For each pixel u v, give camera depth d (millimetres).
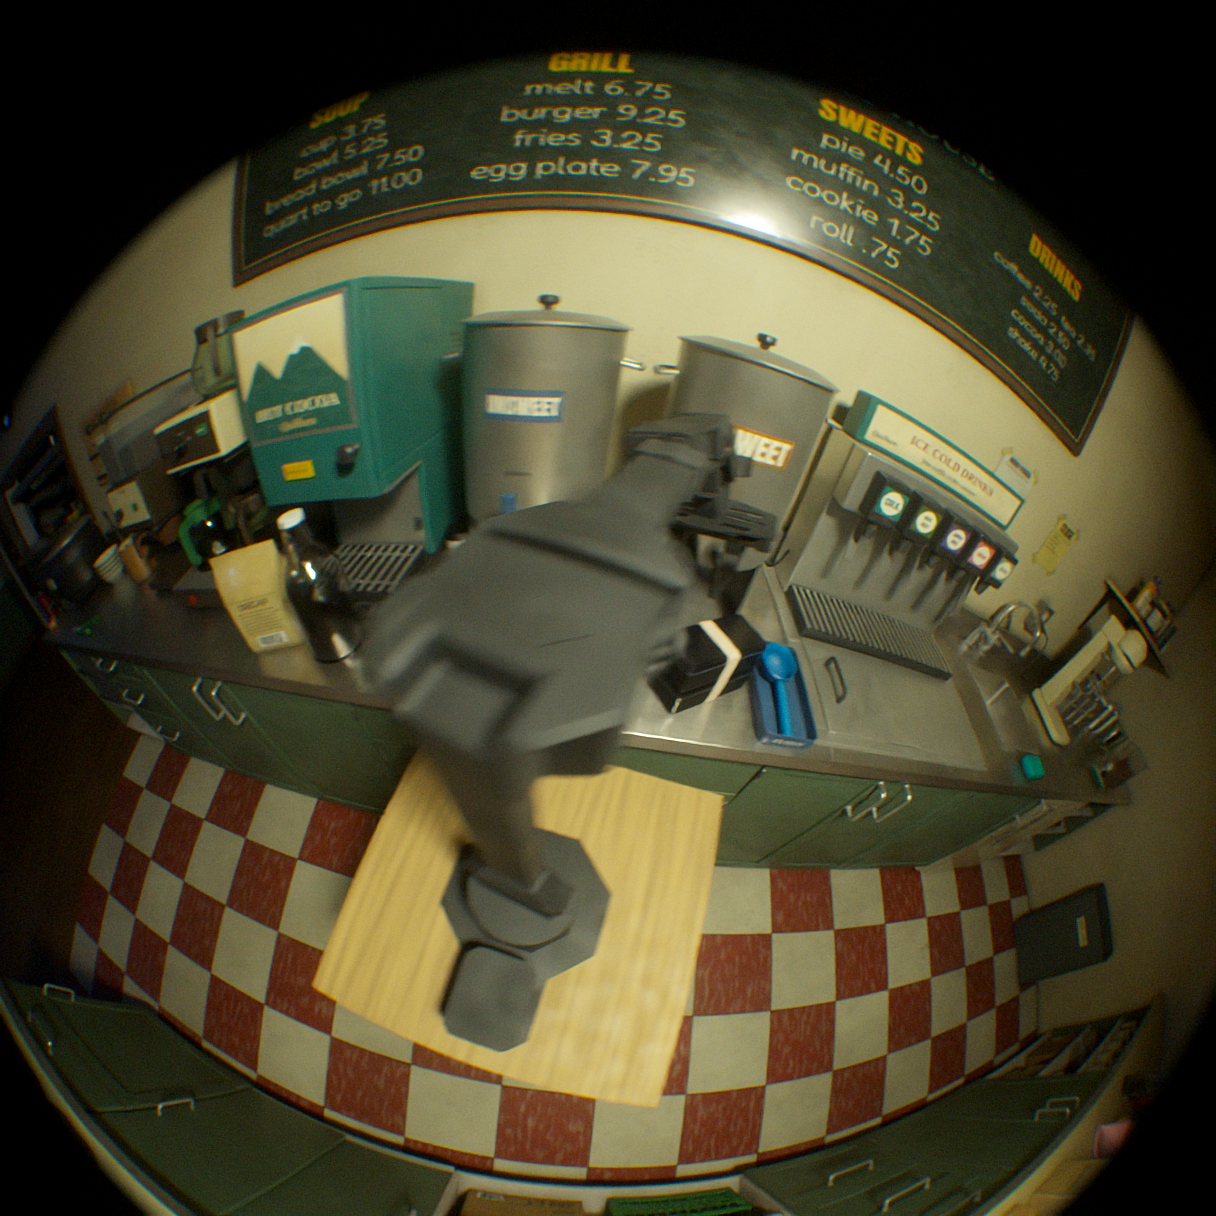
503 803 153
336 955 395
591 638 127
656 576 162
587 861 518
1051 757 816
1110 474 371
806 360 572
